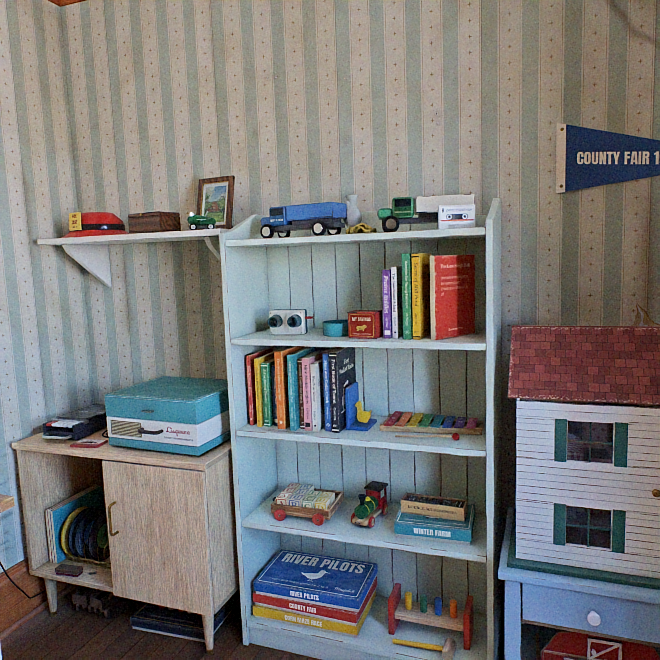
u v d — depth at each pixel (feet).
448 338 5.274
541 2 5.357
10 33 6.592
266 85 6.418
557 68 5.380
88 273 7.635
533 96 5.481
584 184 5.410
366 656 5.738
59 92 7.260
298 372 5.793
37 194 6.962
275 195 6.547
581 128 5.360
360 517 5.759
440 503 5.691
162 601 5.992
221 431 6.134
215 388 6.231
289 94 6.337
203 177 6.845
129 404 6.034
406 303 5.244
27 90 6.814
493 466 5.010
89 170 7.418
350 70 6.066
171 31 6.750
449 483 6.088
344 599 5.794
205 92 6.694
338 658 5.855
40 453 6.783
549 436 4.610
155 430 5.943
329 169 6.283
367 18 5.936
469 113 5.703
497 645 5.627
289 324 5.788
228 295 5.738
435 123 5.829
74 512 6.934
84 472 7.433
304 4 6.151
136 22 6.900
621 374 4.510
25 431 6.833
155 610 6.634
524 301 5.743
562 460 4.588
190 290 7.107
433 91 5.797
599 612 4.502
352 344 5.338
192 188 6.916
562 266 5.579
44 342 7.080
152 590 6.021
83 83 7.281
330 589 5.940
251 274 6.180
